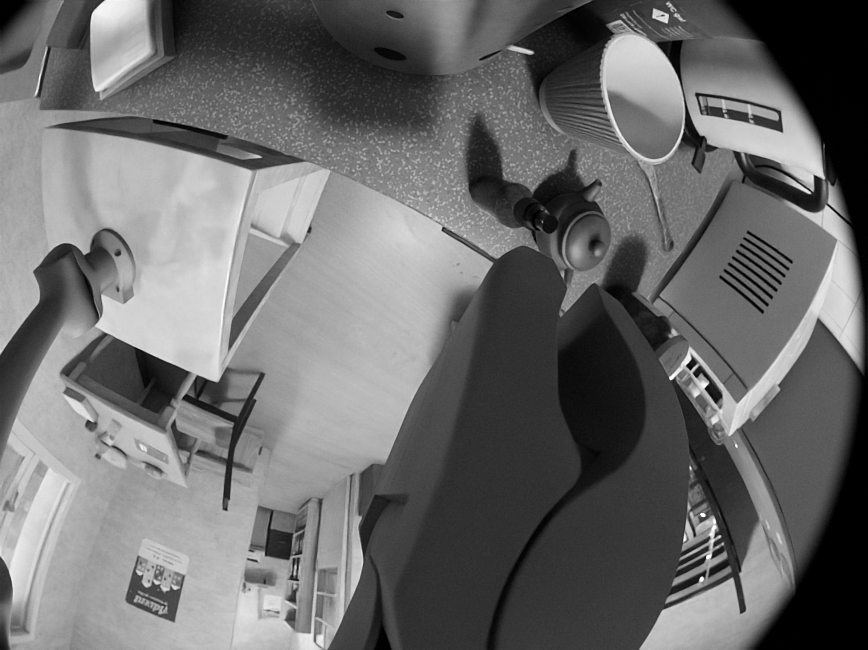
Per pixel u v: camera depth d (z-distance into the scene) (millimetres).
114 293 292
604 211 228
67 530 686
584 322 75
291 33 132
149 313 350
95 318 242
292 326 1456
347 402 1884
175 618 932
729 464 765
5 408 75
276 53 144
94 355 941
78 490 876
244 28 121
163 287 321
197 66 138
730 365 176
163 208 249
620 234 243
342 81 169
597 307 69
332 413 1975
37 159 285
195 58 131
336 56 152
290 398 1869
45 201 191
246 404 1474
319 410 1954
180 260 297
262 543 3456
